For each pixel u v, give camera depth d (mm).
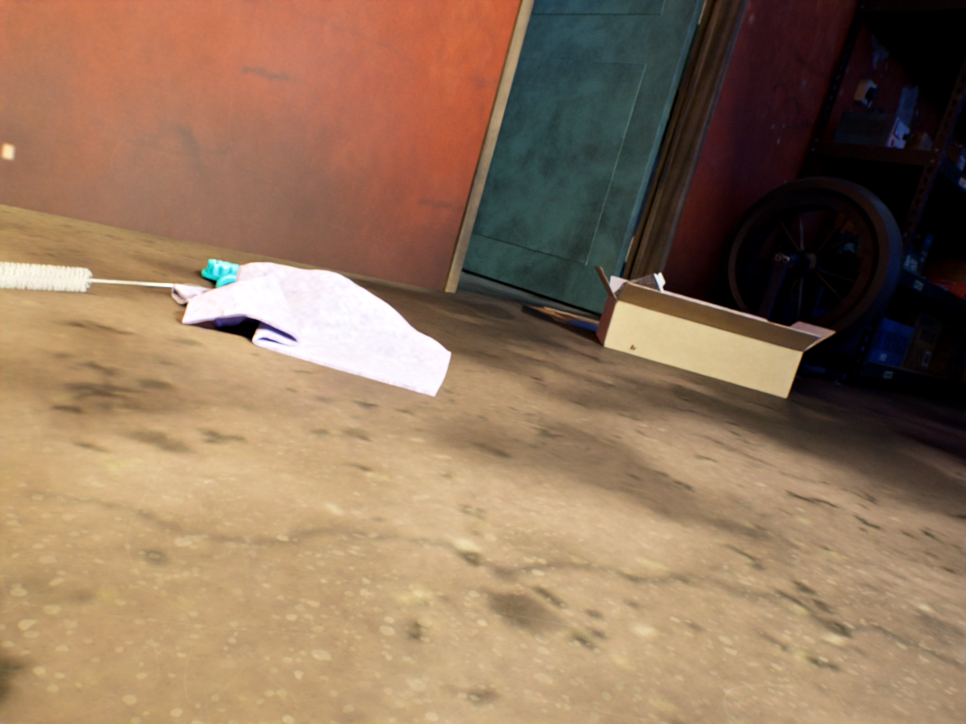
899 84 3127
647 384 1200
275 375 626
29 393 435
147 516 331
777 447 954
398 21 1545
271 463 432
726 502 622
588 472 597
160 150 1323
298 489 406
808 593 464
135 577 282
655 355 1589
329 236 1596
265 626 274
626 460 670
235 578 301
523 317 1748
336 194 1576
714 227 2552
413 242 1745
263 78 1401
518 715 264
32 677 218
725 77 2330
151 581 283
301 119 1475
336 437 510
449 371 852
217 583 294
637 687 303
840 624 428
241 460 424
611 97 2510
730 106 2395
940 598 527
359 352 795
